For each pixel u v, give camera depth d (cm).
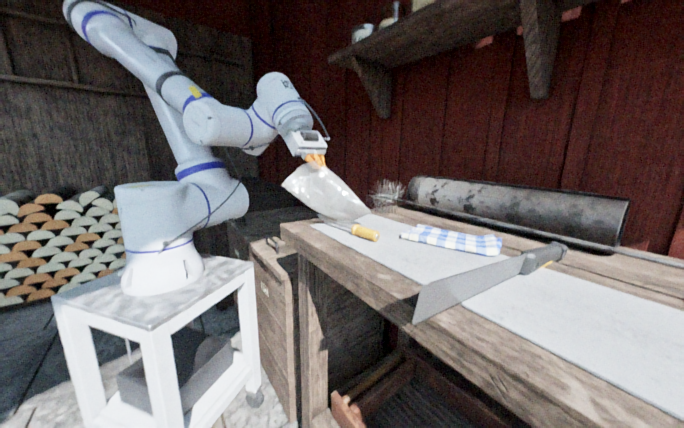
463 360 26.9
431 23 66.3
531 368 23.1
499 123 73.7
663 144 50.9
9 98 155.0
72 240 157.5
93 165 182.7
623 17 53.2
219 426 90.2
